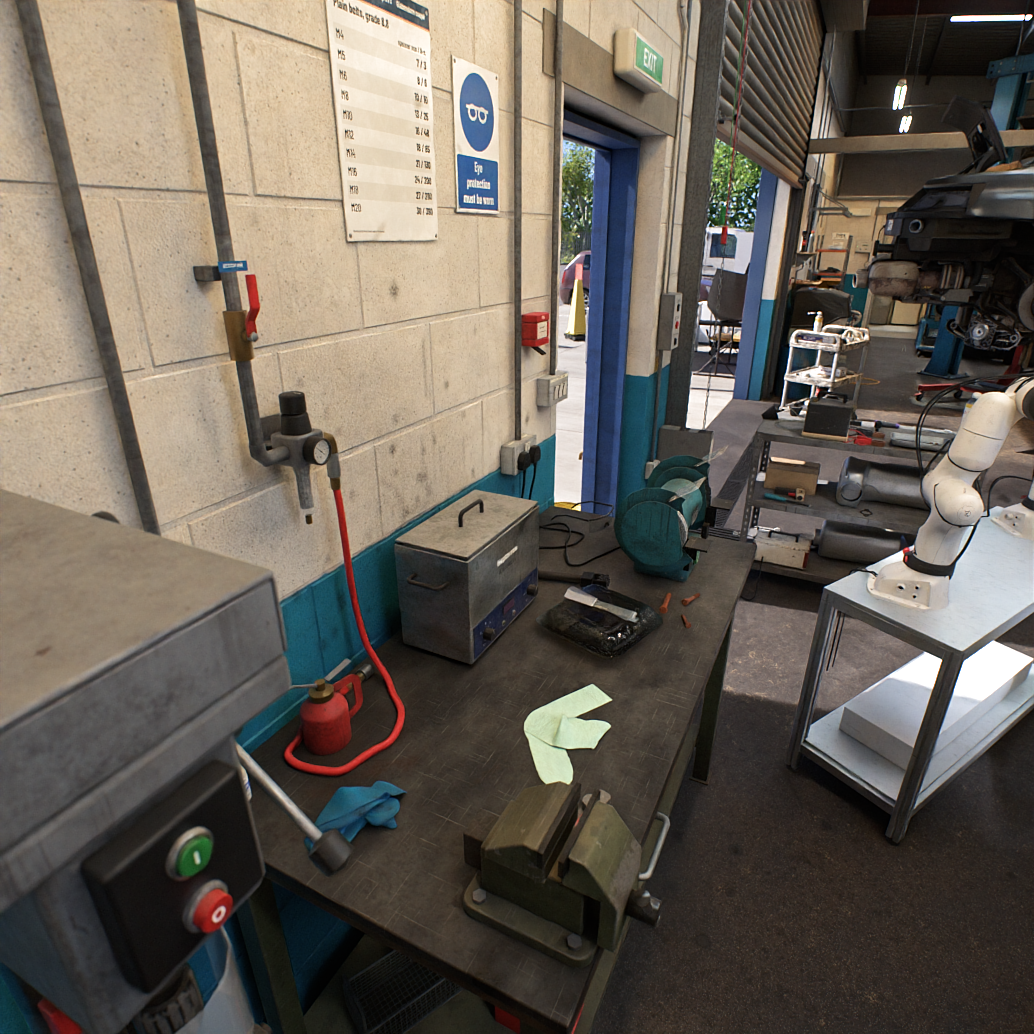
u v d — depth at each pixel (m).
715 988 1.625
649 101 2.431
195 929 0.385
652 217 2.858
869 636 3.076
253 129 0.959
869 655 2.936
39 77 0.685
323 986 1.550
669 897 1.854
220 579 0.381
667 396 3.512
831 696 2.673
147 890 0.353
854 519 3.171
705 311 11.140
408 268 1.347
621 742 1.179
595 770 1.117
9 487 0.757
